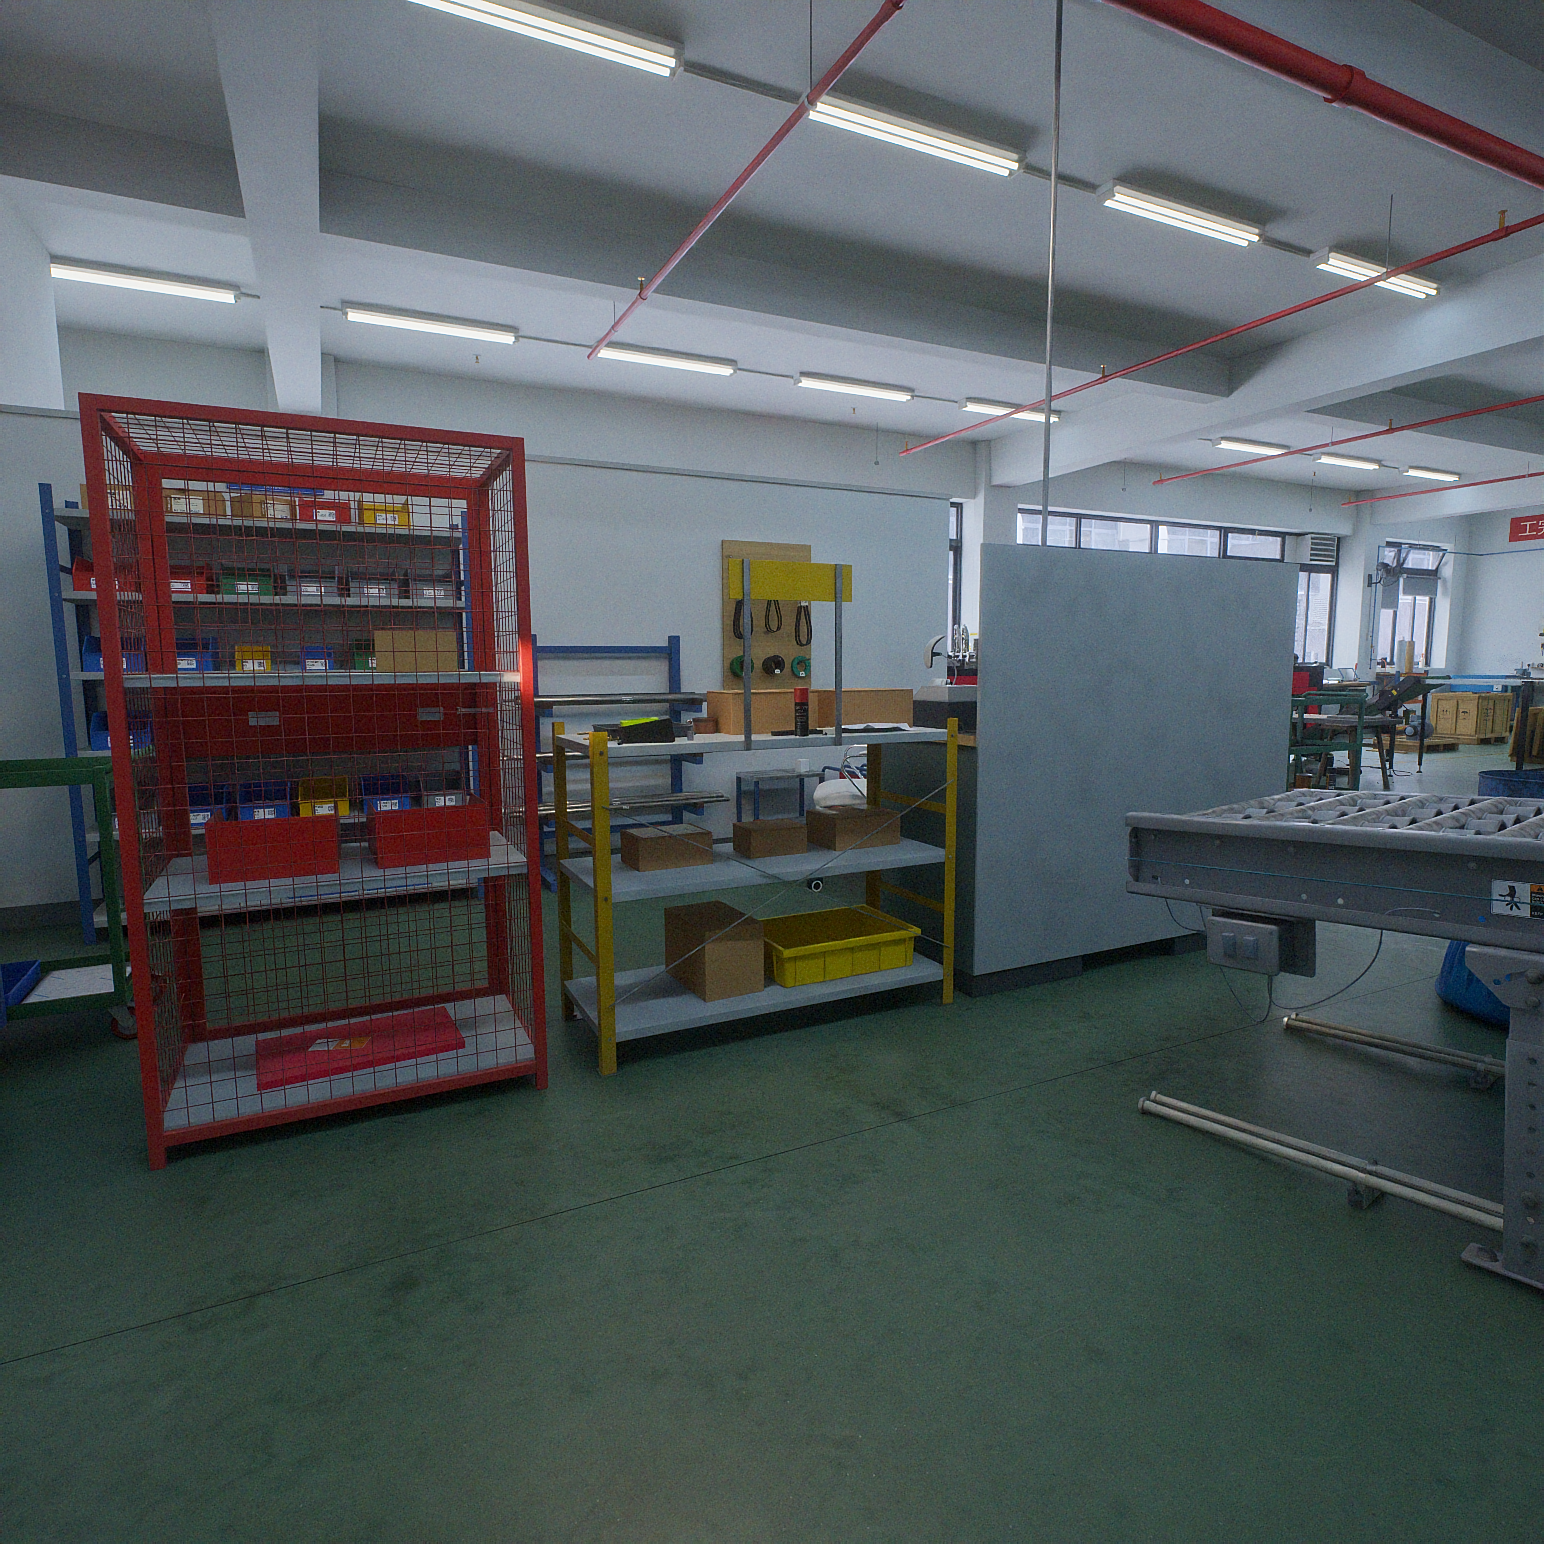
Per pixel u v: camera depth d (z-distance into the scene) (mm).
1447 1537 1186
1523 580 14480
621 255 5368
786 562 2609
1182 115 4242
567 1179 2023
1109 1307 1612
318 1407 1404
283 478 2521
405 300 6338
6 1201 1951
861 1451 1320
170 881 2211
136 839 1992
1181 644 3358
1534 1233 1631
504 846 2615
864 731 2846
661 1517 1220
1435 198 5018
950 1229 1836
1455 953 2927
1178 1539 1185
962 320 6464
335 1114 2322
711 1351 1514
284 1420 1380
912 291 6234
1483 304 6010
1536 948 1620
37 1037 2816
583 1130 2235
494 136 4378
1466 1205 1818
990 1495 1249
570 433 8511
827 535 5561
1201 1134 2199
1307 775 7037
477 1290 1665
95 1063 2629
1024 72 3926
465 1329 1567
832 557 5592
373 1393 1431
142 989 2020
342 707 2664
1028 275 5986
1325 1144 2151
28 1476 1287
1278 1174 2026
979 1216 1879
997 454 10345
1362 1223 1848
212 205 4472
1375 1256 1746
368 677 2175
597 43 3608
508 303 6401
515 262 5114
